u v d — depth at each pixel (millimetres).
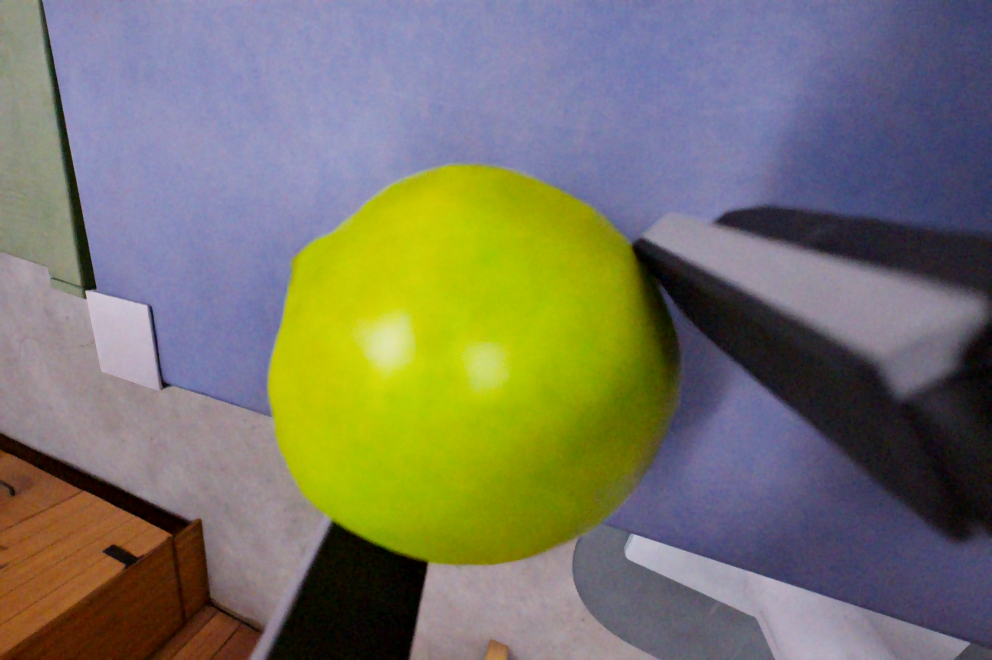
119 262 139
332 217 105
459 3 82
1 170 311
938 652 366
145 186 126
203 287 128
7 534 1104
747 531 90
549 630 908
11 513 1171
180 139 116
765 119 70
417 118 91
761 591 371
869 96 65
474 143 88
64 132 265
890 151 66
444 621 1016
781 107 69
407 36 87
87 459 1418
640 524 98
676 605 454
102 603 1017
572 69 78
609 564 470
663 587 454
